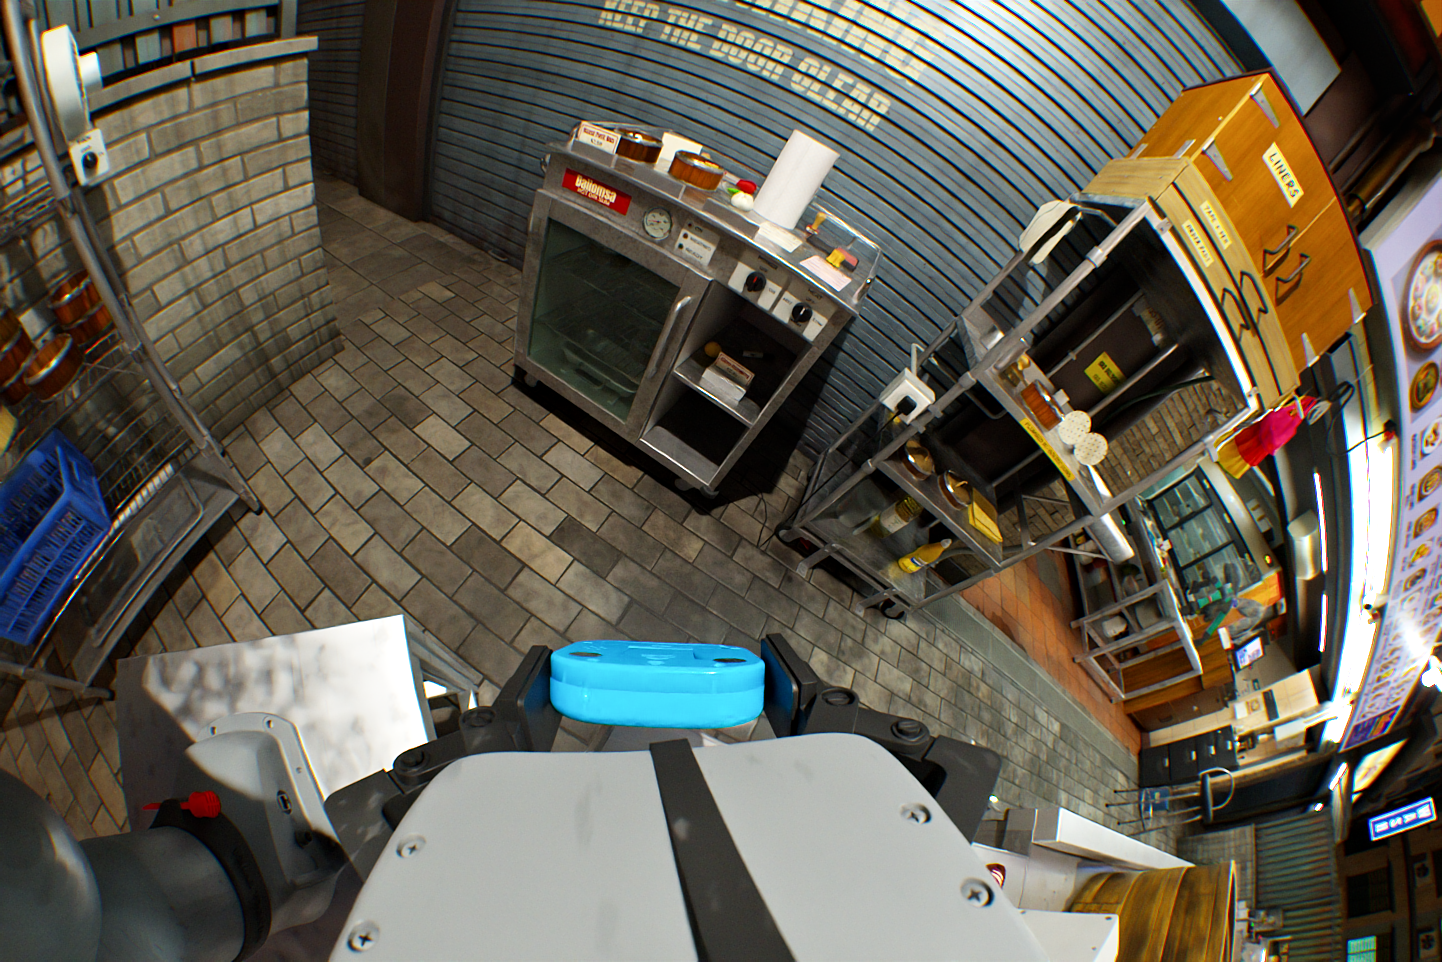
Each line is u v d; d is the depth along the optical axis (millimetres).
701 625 1189
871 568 1326
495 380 1317
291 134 402
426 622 862
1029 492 1229
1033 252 706
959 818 58
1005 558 1553
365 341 1145
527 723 98
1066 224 549
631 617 1114
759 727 1089
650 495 1350
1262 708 1130
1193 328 467
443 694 700
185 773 109
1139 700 2134
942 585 1782
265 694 230
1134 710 2129
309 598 730
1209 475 2521
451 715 784
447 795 52
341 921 155
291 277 702
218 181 309
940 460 1198
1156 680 2066
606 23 746
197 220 319
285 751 212
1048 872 261
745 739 1055
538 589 1040
